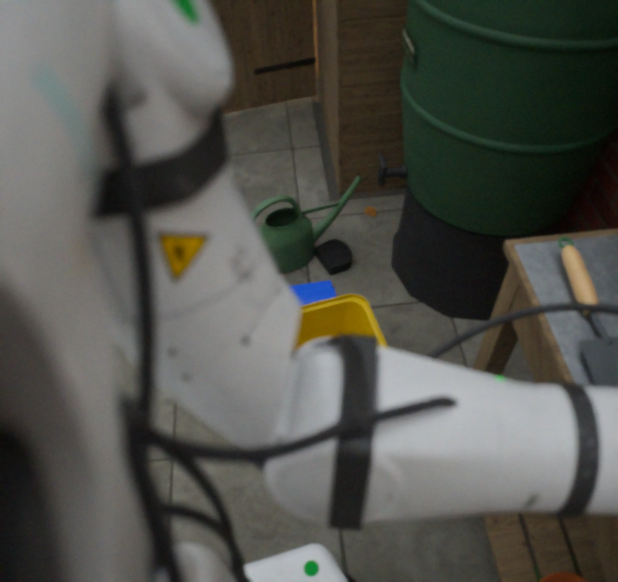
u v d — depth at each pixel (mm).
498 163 1283
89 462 120
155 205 213
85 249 122
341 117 1935
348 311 1659
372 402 310
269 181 2286
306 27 2379
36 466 105
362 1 1610
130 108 196
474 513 327
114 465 138
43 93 105
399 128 1988
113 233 219
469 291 1709
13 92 96
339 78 1810
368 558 1345
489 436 303
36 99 102
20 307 85
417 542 1362
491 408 315
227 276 250
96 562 126
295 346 1708
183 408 1644
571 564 1071
